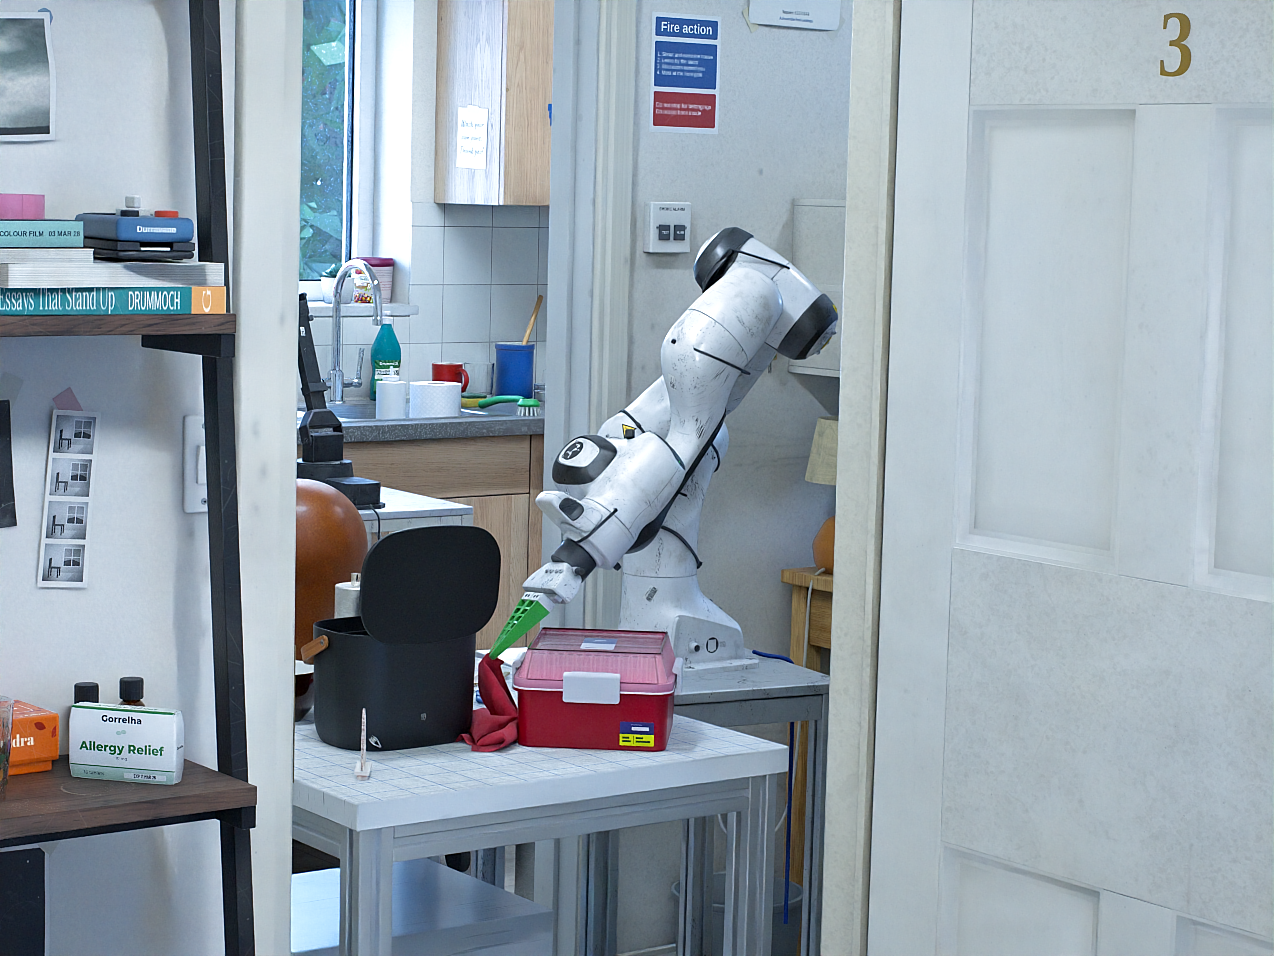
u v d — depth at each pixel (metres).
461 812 3.111
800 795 4.806
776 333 3.733
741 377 3.871
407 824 3.070
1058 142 2.647
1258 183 2.448
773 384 4.763
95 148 2.270
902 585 2.842
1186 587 2.533
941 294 2.776
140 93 2.290
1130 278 2.572
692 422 3.645
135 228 2.124
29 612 2.275
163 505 2.343
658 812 3.296
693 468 3.657
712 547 4.715
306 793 3.120
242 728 2.228
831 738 3.011
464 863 5.738
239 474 2.368
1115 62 2.574
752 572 4.777
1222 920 2.515
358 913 3.055
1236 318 2.480
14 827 2.056
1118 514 2.598
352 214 7.014
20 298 2.067
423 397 6.470
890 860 2.875
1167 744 2.560
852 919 2.997
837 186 4.808
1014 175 2.692
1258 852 2.478
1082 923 2.669
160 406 2.332
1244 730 2.485
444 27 6.854
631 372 4.567
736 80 4.643
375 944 3.082
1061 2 2.626
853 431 2.960
